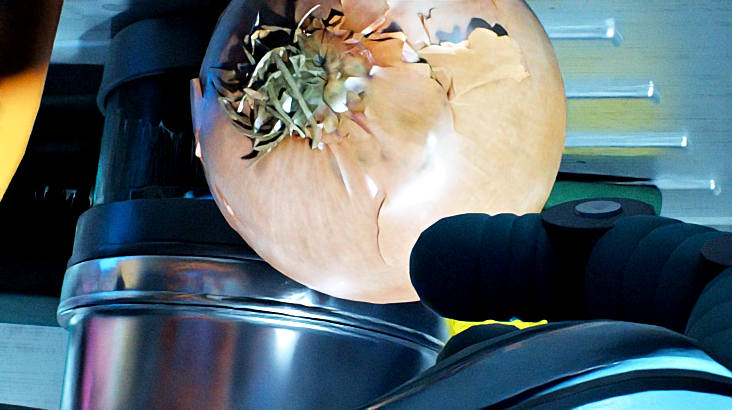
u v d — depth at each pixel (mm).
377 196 342
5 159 270
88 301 430
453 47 341
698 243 173
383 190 342
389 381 428
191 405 412
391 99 340
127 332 423
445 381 123
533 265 185
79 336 438
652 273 174
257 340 414
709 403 124
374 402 123
